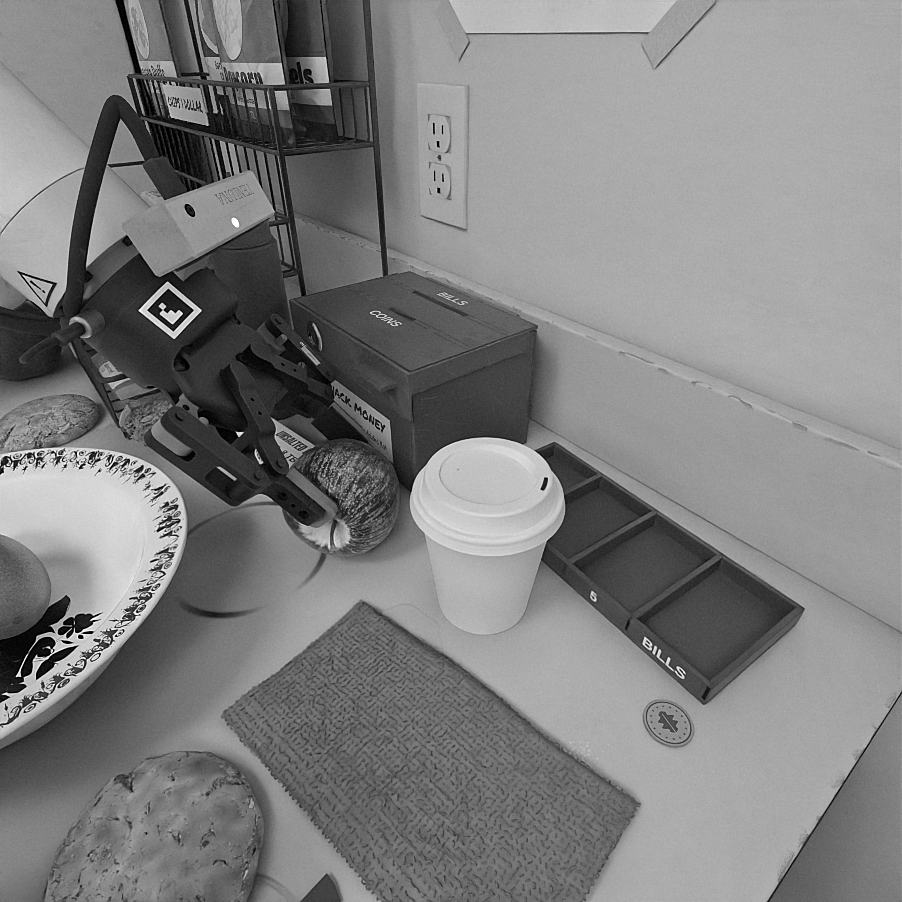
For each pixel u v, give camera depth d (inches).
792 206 12.35
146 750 10.84
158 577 11.11
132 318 10.94
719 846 9.48
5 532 14.13
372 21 20.82
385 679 11.80
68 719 11.35
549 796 9.90
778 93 11.79
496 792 9.99
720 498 15.38
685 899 8.89
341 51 22.94
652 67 13.59
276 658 12.47
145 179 34.97
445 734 10.83
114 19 30.74
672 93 13.45
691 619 13.09
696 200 13.94
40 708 8.83
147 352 11.23
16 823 9.82
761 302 13.61
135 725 11.24
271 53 17.74
